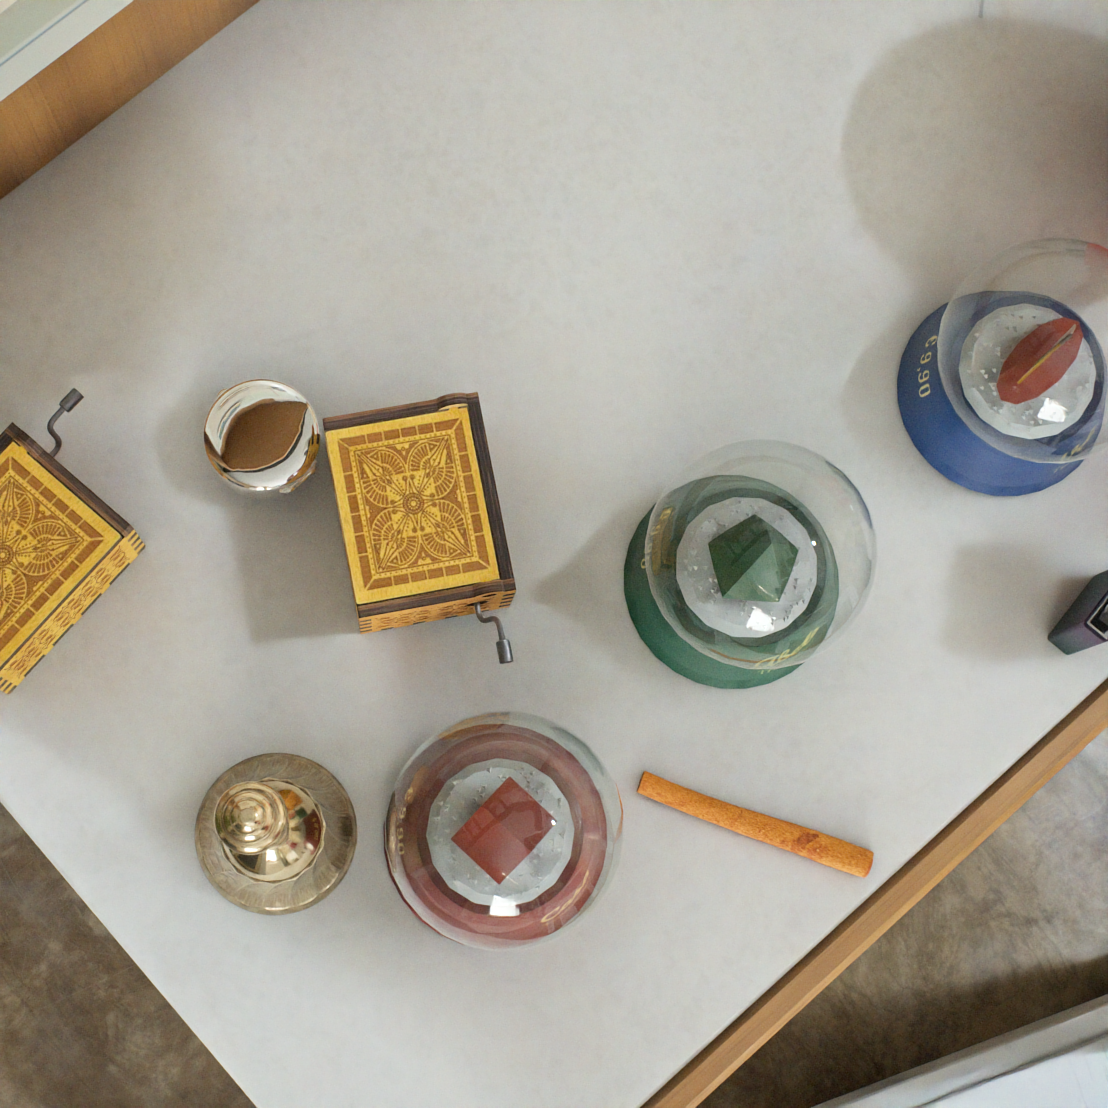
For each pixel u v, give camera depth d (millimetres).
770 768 674
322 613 672
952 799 677
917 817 675
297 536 675
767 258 704
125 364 681
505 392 689
